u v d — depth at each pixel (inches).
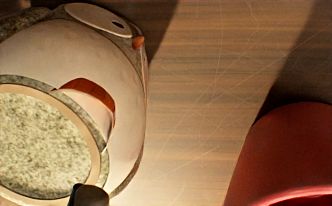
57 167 7.85
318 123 9.00
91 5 9.51
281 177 7.45
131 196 12.84
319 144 8.12
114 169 7.70
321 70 9.89
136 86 8.12
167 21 9.84
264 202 7.22
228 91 10.54
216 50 10.03
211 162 11.74
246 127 11.00
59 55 7.10
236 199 7.91
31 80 6.93
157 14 9.79
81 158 7.62
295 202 11.48
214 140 11.35
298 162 7.67
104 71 7.39
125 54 8.37
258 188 7.57
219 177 11.97
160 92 10.84
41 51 7.07
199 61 10.24
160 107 11.07
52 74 6.92
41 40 7.22
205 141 11.41
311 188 6.94
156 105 11.05
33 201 8.36
